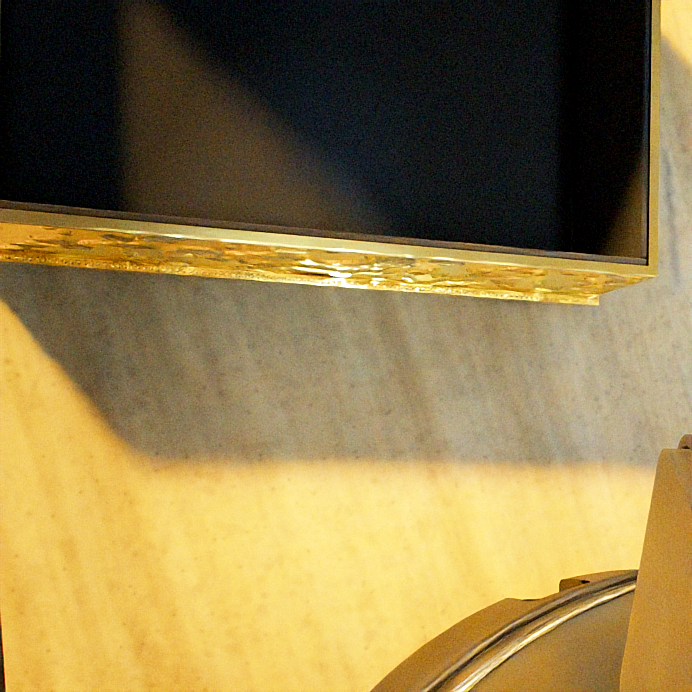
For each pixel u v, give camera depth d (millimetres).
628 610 293
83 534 334
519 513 380
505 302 381
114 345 338
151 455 341
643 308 398
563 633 295
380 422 365
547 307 386
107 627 336
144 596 339
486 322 378
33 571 329
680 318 403
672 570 120
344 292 362
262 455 352
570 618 304
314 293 359
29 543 329
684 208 405
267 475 352
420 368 370
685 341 404
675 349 402
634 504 395
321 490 358
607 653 268
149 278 342
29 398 330
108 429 337
